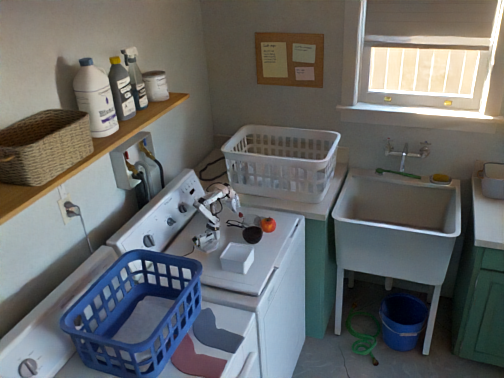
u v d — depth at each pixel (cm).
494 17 222.6
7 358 141.7
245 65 276.0
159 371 152.2
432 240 224.0
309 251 251.2
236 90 286.1
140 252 180.3
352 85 258.5
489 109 240.5
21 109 159.5
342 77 258.2
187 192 235.3
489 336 238.6
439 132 256.6
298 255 231.5
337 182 262.3
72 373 155.6
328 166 243.0
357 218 293.1
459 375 254.5
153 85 207.3
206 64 284.2
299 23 253.5
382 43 244.5
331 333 284.6
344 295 313.1
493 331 236.2
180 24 249.8
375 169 280.4
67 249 190.0
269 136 273.5
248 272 193.7
